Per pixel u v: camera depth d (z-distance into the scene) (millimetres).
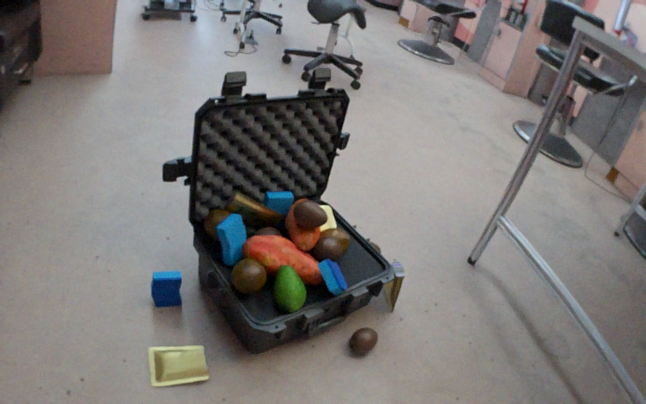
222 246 917
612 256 1601
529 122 2664
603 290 1372
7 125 1358
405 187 1630
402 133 2042
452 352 1015
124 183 1264
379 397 870
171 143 1510
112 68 1945
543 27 2205
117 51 2179
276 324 825
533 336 1110
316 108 1003
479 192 1748
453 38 4603
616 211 2025
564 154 2376
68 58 1771
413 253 1315
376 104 2278
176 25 2792
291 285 845
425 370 954
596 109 2786
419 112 2347
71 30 1690
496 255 1405
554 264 1441
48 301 841
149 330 874
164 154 1443
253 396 810
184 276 1032
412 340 1027
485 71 3535
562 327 1162
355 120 2033
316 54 2437
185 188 1318
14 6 1269
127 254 1037
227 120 875
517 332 1114
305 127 1033
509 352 1044
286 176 1081
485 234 1270
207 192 953
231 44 2621
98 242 1040
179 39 2528
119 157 1367
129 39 2384
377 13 5035
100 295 908
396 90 2567
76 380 712
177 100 1804
